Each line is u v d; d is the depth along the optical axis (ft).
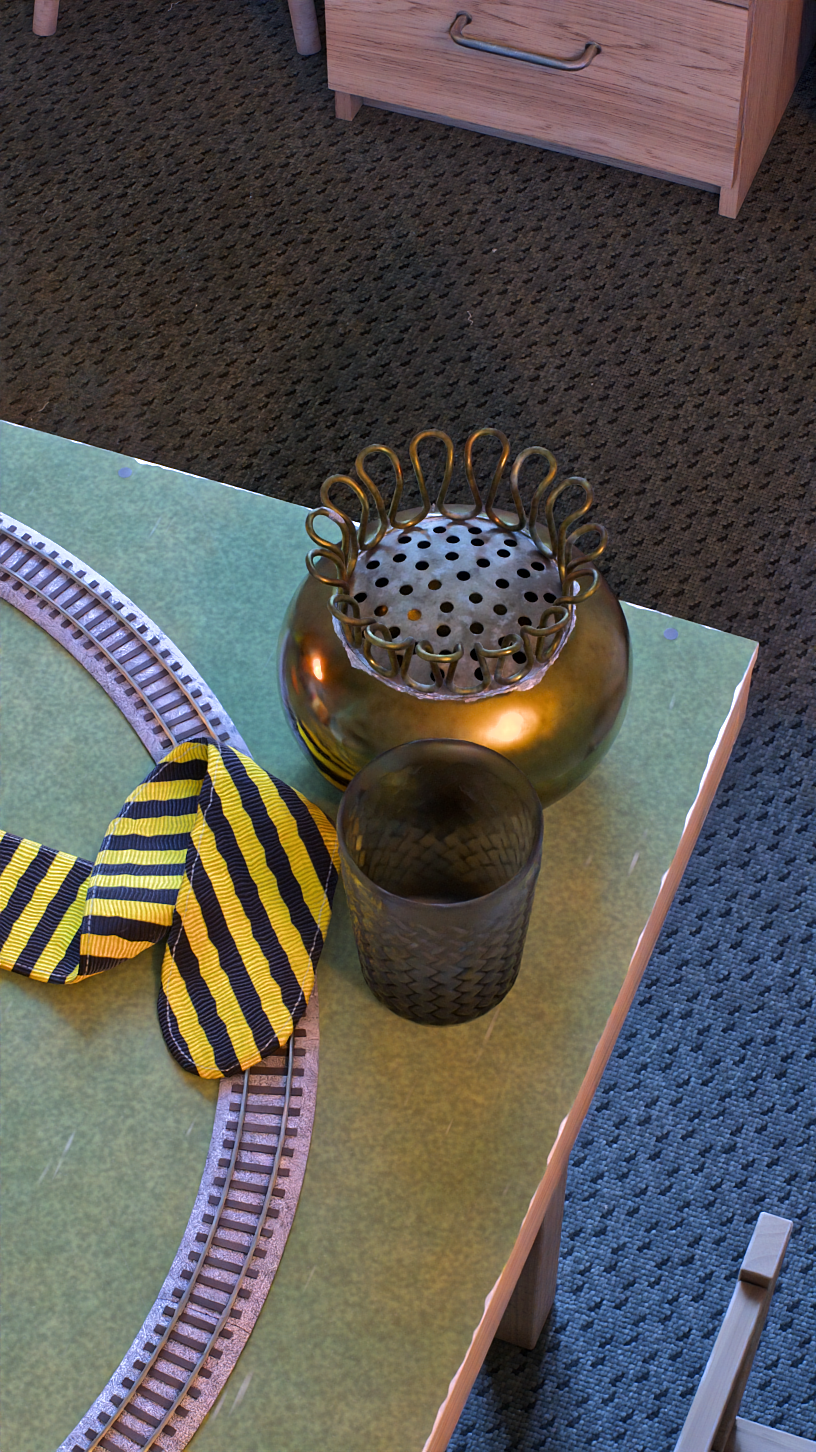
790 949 6.260
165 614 3.874
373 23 7.713
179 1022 3.432
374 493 3.505
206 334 7.581
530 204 7.913
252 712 3.760
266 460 7.266
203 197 7.960
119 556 3.946
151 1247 3.243
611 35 7.391
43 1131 3.347
